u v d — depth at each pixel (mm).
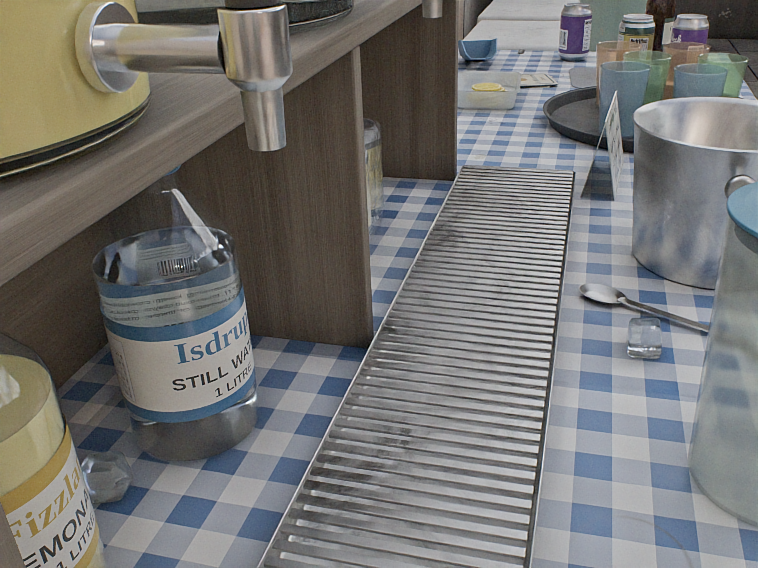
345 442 530
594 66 1574
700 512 463
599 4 2663
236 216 611
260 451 529
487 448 519
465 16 2645
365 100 972
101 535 463
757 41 5516
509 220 814
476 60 1663
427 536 423
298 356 634
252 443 537
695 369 597
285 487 496
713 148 636
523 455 512
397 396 540
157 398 489
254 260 627
